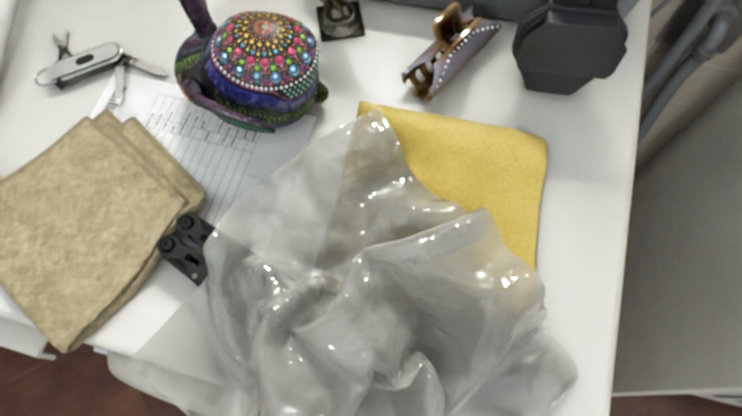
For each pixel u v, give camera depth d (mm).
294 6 426
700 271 732
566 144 370
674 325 766
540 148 353
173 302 334
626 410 1081
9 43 420
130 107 392
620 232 343
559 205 352
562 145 369
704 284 714
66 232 346
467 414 303
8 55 415
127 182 358
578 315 323
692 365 693
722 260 685
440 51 396
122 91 391
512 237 333
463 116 381
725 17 644
